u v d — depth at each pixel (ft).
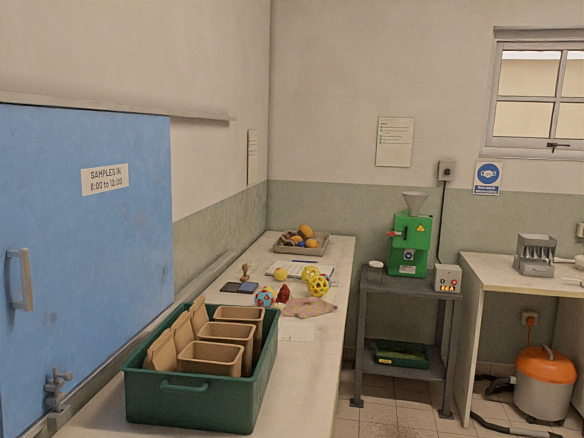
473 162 9.248
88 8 3.477
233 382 3.331
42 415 3.110
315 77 9.442
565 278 7.633
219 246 6.983
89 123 3.398
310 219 10.038
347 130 9.537
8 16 2.743
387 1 8.944
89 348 3.591
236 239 7.893
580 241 9.198
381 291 8.333
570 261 8.906
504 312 9.723
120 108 3.752
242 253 8.353
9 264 2.718
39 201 2.933
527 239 8.023
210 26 6.035
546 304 9.546
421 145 9.350
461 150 9.242
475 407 8.922
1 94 2.545
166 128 4.668
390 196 9.650
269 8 9.219
